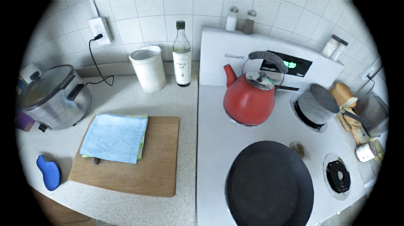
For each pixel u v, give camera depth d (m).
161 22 0.384
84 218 0.568
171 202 0.264
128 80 0.536
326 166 0.318
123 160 0.291
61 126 0.310
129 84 0.518
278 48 0.379
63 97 0.277
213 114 0.440
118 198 0.251
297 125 0.430
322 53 0.392
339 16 0.275
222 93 0.510
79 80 0.347
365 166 0.299
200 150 0.356
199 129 0.399
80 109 0.352
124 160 0.292
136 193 0.250
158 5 0.332
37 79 0.236
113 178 0.263
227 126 0.412
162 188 0.265
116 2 0.299
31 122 0.334
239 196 0.264
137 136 0.325
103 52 0.456
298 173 0.281
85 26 0.341
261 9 0.335
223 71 0.466
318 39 0.383
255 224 0.221
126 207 0.241
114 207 0.235
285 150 0.309
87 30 0.357
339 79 0.544
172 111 0.438
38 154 0.263
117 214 0.226
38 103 0.208
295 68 0.433
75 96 0.302
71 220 0.453
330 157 0.339
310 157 0.346
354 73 0.482
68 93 0.292
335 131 0.419
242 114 0.375
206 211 0.255
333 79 0.452
